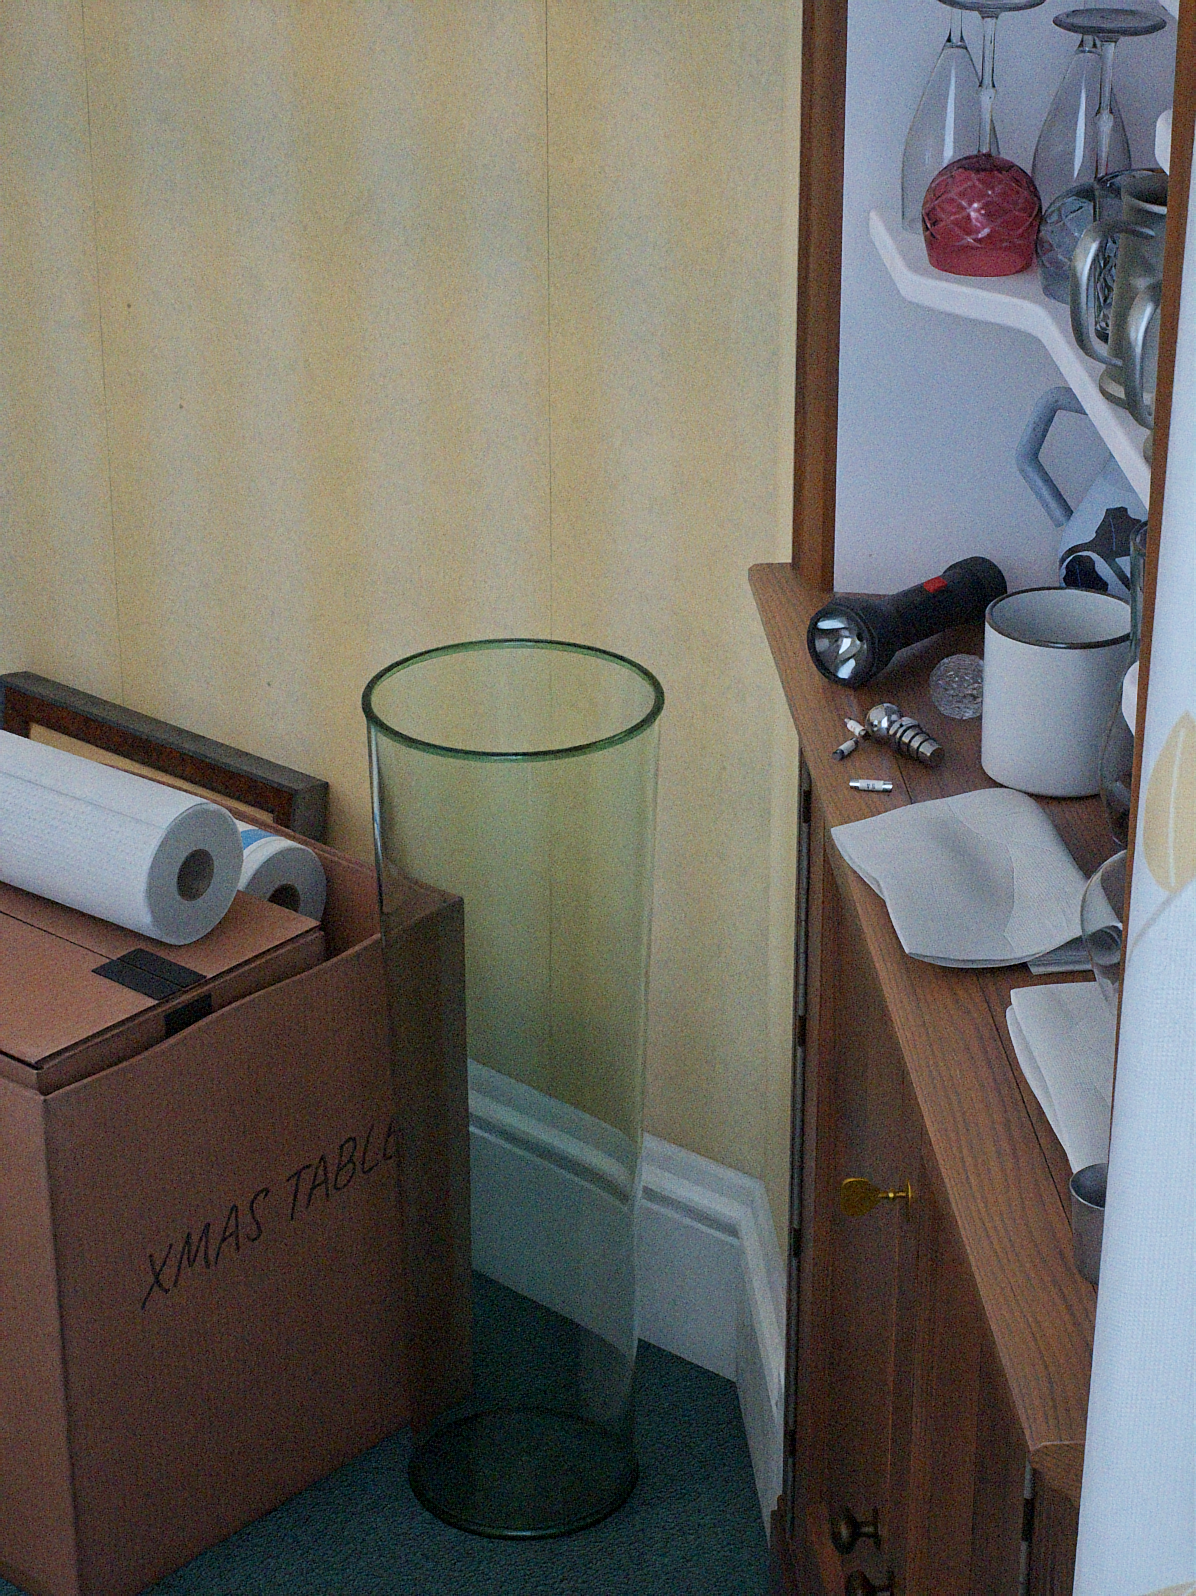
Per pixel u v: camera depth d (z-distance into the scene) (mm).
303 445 3156
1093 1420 1086
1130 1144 1043
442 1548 2927
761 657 2887
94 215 3239
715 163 2758
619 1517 2965
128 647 3399
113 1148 2708
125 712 3413
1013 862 2090
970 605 2431
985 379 2441
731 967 3018
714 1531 2947
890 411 2461
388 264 3019
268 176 3078
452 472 3047
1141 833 1007
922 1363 2130
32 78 3235
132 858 2779
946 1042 1929
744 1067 3045
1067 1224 1762
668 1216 3131
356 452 3115
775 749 2887
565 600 3009
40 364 3353
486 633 3082
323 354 3104
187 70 3102
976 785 2226
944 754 2246
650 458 2897
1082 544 2347
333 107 3003
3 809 2856
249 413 3188
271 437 3179
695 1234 3116
